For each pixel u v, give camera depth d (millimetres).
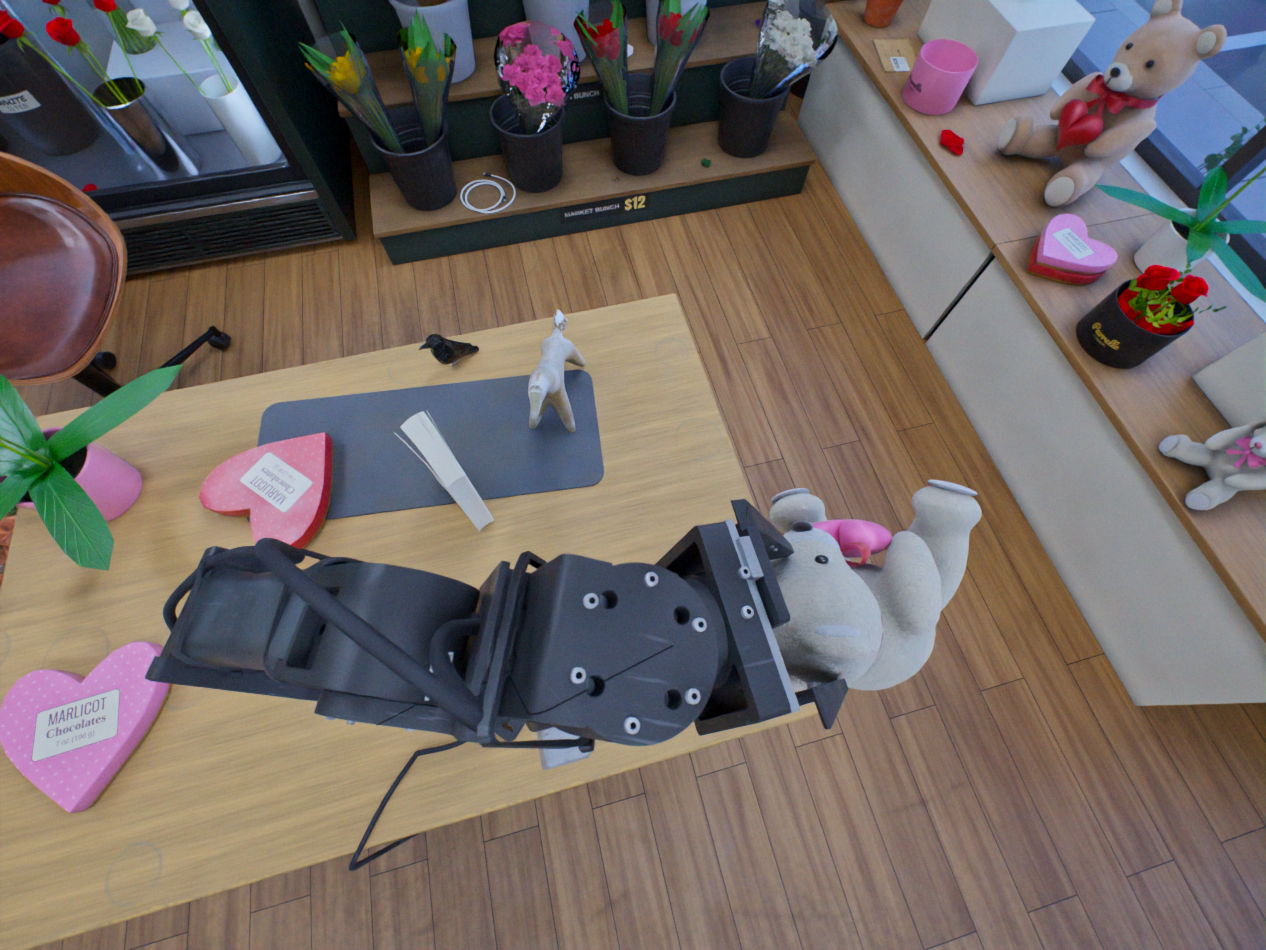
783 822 1350
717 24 2068
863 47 1937
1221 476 1209
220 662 336
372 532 857
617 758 734
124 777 715
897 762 1408
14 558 832
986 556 1638
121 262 1359
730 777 1388
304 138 1749
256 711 750
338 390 963
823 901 1286
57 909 658
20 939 646
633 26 2053
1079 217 1604
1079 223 1500
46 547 839
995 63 1702
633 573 205
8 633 787
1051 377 1500
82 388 1827
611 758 734
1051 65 1747
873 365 1917
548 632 190
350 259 2079
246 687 382
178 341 1911
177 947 1232
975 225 1608
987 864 1321
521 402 954
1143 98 1437
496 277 2054
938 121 1775
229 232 2070
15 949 642
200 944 1235
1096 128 1479
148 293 1996
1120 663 1487
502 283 2043
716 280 2065
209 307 1974
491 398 957
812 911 1278
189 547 843
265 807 704
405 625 227
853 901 1287
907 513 1691
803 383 1881
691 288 2047
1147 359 1397
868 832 1344
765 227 2183
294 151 1750
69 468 791
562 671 184
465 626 231
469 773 724
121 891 666
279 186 1879
